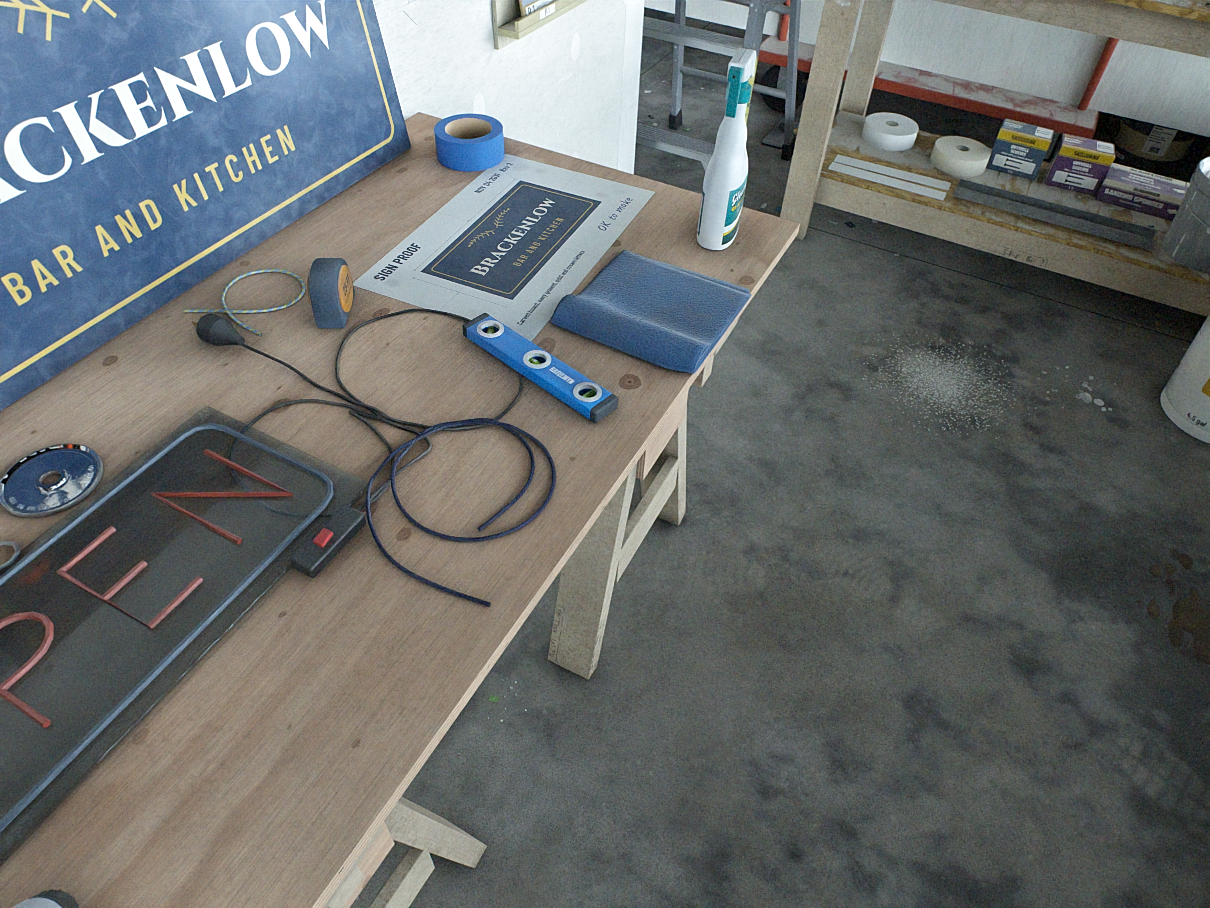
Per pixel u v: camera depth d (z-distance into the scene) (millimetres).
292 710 693
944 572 1751
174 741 670
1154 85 2723
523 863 1316
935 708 1531
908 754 1467
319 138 1219
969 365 2240
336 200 1271
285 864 609
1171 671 1603
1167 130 2916
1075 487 1938
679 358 1005
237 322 1048
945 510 1873
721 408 2081
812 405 2103
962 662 1601
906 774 1441
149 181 1007
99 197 958
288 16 1120
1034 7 1984
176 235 1057
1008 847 1360
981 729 1505
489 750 1443
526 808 1376
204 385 968
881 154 2618
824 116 2363
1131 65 2713
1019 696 1554
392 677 718
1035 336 2344
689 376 1013
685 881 1306
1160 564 1787
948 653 1614
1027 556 1789
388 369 1000
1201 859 1356
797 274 2514
